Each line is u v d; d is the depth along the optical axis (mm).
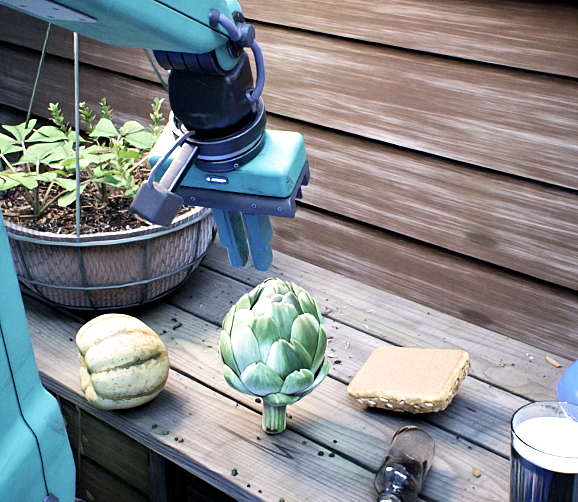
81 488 2020
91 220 1128
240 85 690
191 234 1111
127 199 1188
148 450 1583
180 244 1104
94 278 1079
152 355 955
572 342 1122
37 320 1157
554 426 757
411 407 948
